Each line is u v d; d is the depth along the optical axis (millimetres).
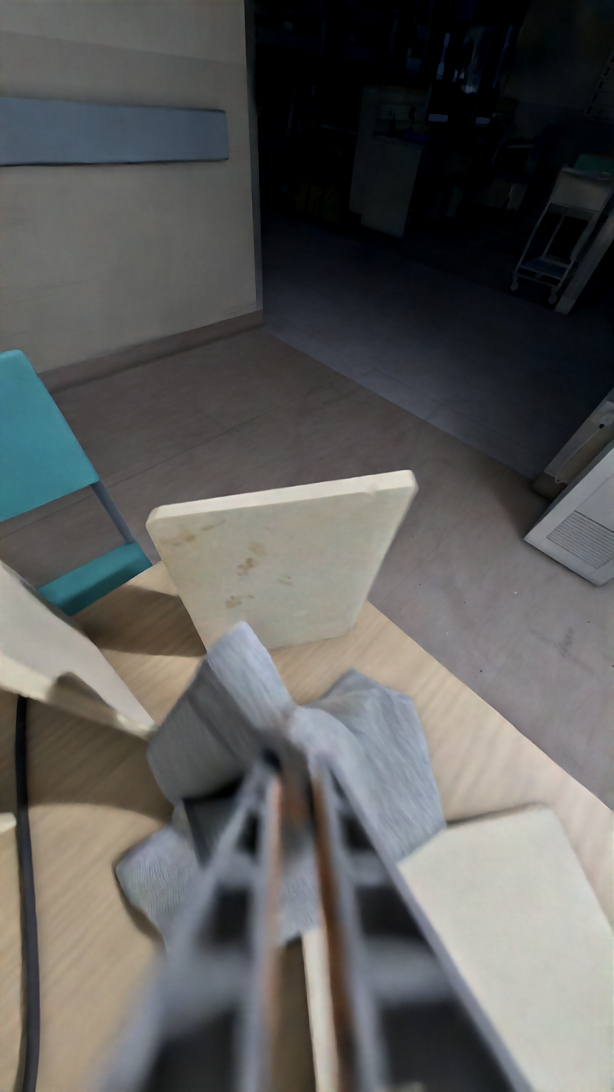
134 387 1880
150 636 334
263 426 1761
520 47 4798
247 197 1896
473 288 3288
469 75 9186
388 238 4143
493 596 1259
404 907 52
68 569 1194
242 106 1645
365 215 4313
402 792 258
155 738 203
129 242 1653
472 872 235
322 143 4483
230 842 62
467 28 7990
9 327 1537
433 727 305
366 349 2363
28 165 1304
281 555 204
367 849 64
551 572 1344
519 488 1625
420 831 241
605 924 232
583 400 2167
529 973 210
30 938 212
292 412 1854
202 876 55
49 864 236
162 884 223
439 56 5588
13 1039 194
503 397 2116
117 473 1485
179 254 1830
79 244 1534
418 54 8744
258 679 93
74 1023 199
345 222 4388
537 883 238
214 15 1409
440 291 3169
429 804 253
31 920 216
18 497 532
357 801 72
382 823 243
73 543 1258
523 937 220
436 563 1328
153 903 215
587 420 1334
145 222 1650
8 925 219
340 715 277
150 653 324
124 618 343
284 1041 201
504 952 214
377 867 58
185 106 1508
